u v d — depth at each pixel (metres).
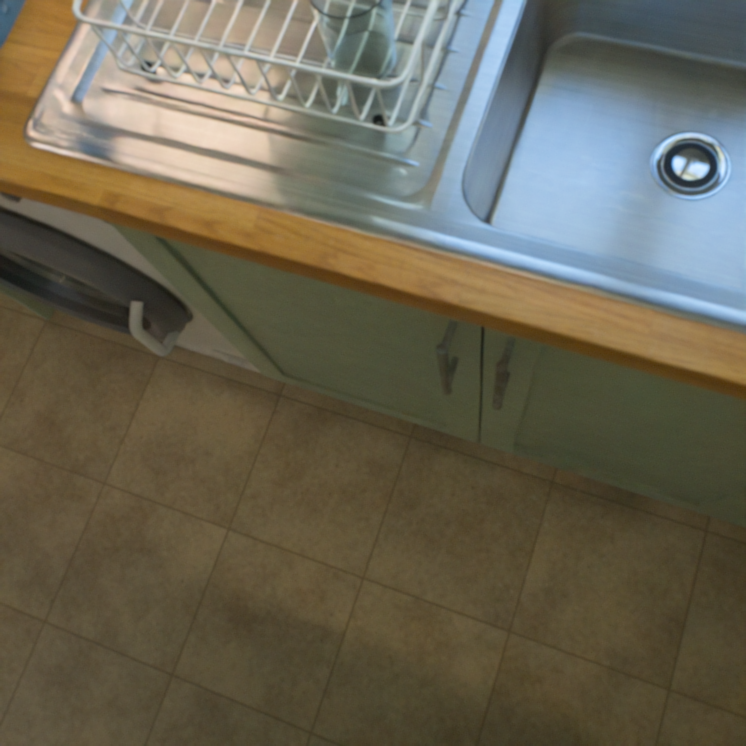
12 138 0.782
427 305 0.693
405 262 0.686
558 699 1.390
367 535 1.519
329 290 0.842
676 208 0.848
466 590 1.465
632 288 0.648
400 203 0.701
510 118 0.836
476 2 0.762
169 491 1.597
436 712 1.410
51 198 0.771
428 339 0.893
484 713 1.399
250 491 1.575
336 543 1.522
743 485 1.050
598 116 0.893
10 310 1.771
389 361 1.059
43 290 1.404
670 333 0.637
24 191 0.780
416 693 1.424
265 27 0.786
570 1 0.880
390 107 0.739
